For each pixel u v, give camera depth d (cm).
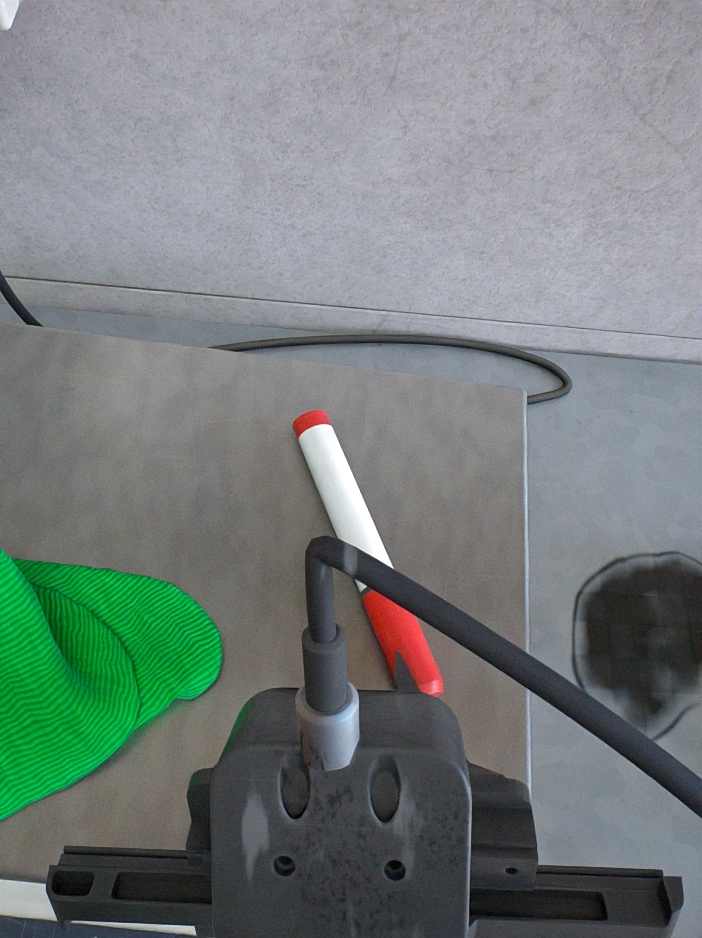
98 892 22.3
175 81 38.1
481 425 39.4
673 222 44.5
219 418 38.2
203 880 22.8
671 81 37.0
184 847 29.6
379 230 45.9
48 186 44.0
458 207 44.2
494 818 21.8
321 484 35.6
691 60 36.1
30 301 52.7
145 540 35.0
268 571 34.9
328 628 12.7
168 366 39.4
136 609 33.1
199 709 31.9
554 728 42.5
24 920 30.0
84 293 51.8
